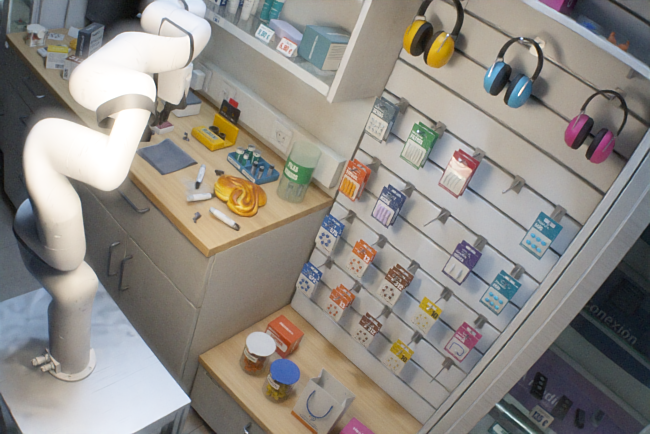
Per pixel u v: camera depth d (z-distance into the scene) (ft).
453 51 4.030
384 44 4.285
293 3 5.129
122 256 5.348
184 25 3.128
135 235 5.047
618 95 3.261
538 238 3.888
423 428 4.605
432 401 5.443
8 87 6.339
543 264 4.283
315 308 6.140
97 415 3.390
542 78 3.863
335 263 5.794
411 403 5.635
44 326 3.771
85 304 3.143
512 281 4.508
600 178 3.792
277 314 6.238
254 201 4.785
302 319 6.318
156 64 2.954
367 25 3.913
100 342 3.877
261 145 5.879
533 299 3.619
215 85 5.954
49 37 6.241
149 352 3.987
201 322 4.956
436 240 4.882
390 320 5.492
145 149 4.999
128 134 2.540
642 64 3.012
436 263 4.951
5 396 3.177
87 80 2.494
